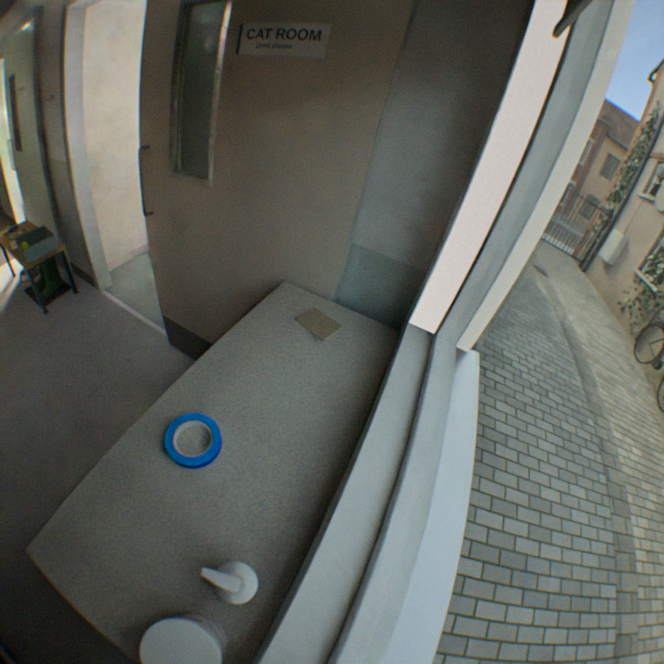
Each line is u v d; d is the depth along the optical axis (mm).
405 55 536
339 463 568
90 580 270
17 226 1556
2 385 1086
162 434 515
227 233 1013
